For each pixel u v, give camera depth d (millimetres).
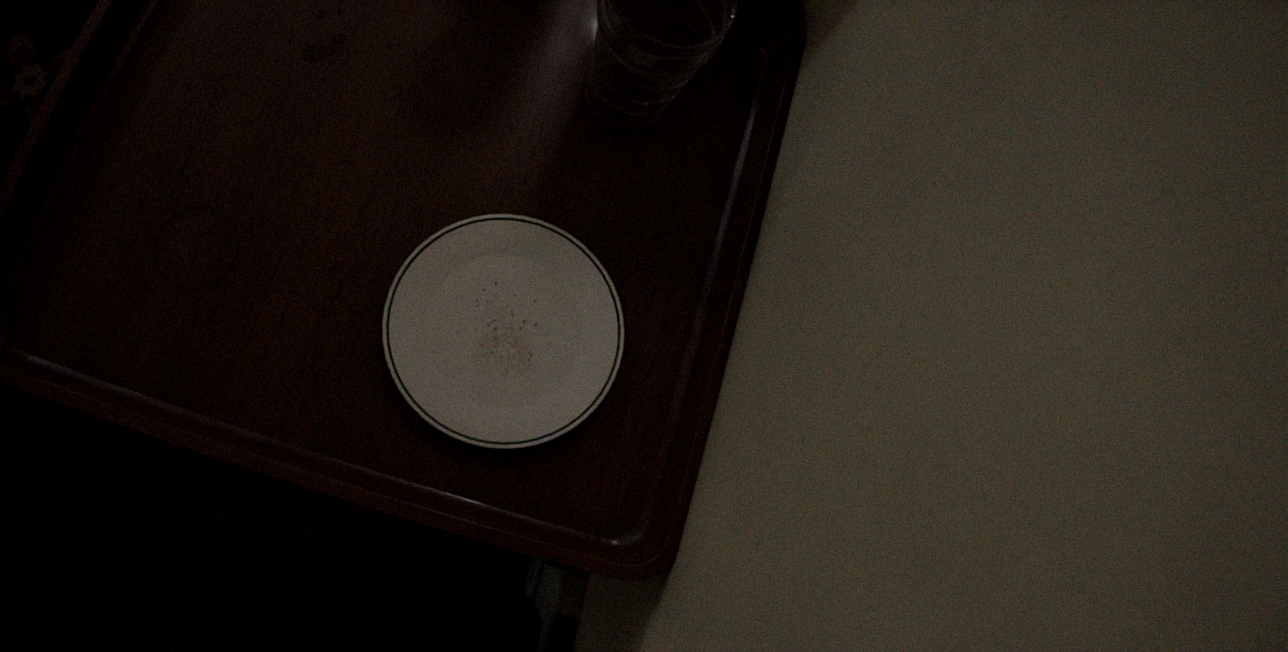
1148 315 203
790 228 546
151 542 1175
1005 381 261
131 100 551
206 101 566
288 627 1200
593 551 562
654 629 554
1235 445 163
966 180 327
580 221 622
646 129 649
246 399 540
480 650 1076
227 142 565
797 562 372
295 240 567
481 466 573
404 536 1279
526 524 571
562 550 542
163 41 564
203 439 496
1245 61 187
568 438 592
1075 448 218
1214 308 181
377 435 559
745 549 441
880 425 338
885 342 357
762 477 452
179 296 539
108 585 1145
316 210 574
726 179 659
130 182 542
